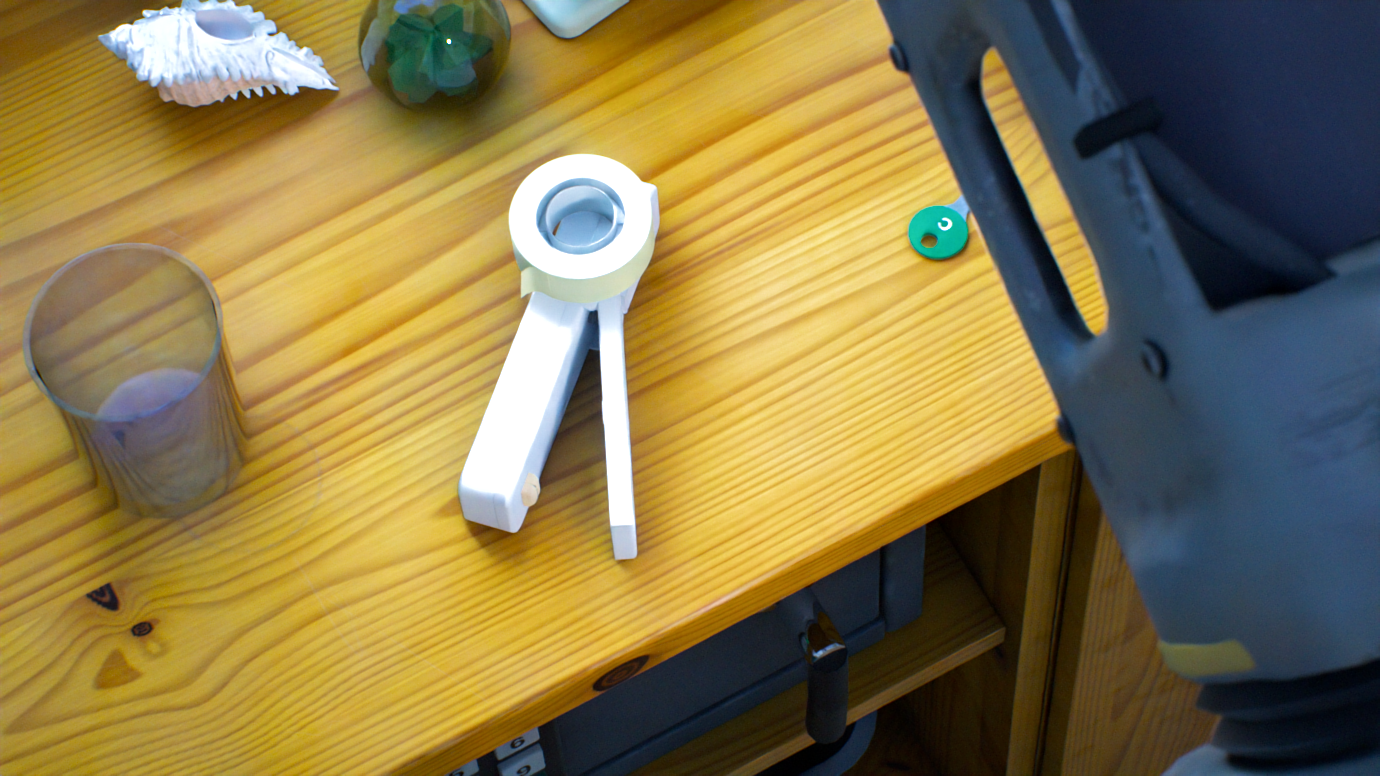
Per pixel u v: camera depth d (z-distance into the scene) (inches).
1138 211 19.51
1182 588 20.19
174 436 53.67
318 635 52.06
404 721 51.37
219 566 52.64
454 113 56.06
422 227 55.14
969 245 54.53
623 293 53.77
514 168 55.55
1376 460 19.14
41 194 55.74
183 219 55.41
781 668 64.97
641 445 53.23
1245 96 20.12
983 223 22.17
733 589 52.09
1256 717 20.33
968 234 54.62
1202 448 19.61
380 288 54.68
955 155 22.17
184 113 56.30
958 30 20.95
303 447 53.48
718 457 53.07
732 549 52.37
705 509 52.69
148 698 51.73
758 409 53.41
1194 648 20.32
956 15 20.84
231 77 55.20
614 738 63.44
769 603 52.92
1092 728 69.54
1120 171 19.54
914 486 52.70
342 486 53.15
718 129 55.70
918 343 53.79
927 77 22.03
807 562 52.37
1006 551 63.63
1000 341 53.74
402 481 53.14
